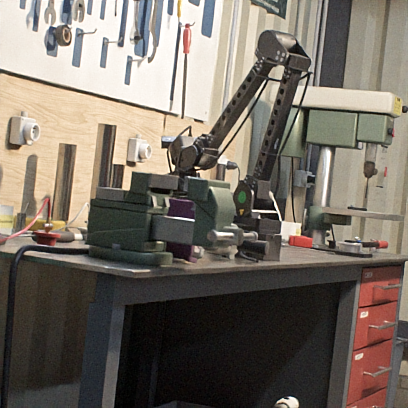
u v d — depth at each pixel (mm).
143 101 3710
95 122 3470
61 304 3685
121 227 2257
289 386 3754
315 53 5262
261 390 3792
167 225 2246
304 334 3740
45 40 3119
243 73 4956
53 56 3166
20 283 3490
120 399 4129
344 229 5823
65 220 3145
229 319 3845
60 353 3691
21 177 3120
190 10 3965
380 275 3902
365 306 3813
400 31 5738
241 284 2675
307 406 3727
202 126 4221
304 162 5369
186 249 2388
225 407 3840
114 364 2111
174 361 3919
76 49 3278
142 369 3910
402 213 5726
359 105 4661
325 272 3295
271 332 3785
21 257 2124
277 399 3769
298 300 3752
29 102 3115
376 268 3840
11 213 2603
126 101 3631
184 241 2231
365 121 4680
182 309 3914
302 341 3742
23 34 3015
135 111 3707
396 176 5761
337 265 3401
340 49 5732
